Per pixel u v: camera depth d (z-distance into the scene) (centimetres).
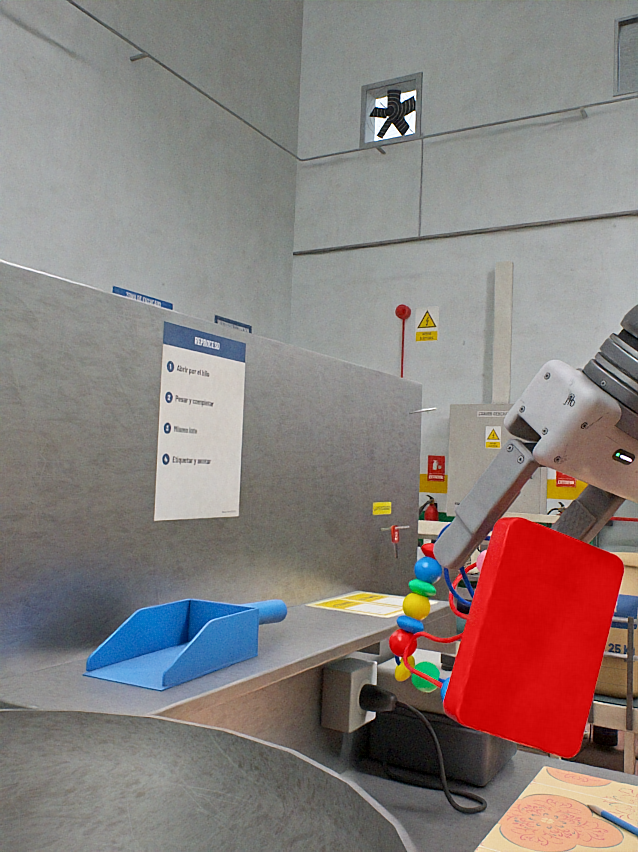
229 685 67.2
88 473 74.5
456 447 617.0
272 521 101.9
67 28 498.2
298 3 738.9
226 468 93.2
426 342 659.6
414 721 120.2
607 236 592.2
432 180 667.2
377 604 109.5
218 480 91.8
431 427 652.1
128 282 546.1
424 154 672.6
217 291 633.4
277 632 88.9
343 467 118.6
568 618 45.6
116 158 535.7
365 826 28.5
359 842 28.9
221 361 92.2
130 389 79.3
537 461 45.8
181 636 80.1
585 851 96.7
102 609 76.1
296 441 106.9
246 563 96.9
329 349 706.0
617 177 591.6
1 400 66.1
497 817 105.6
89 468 74.6
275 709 102.7
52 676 67.4
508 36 642.3
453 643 186.8
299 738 107.9
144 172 559.5
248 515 97.2
